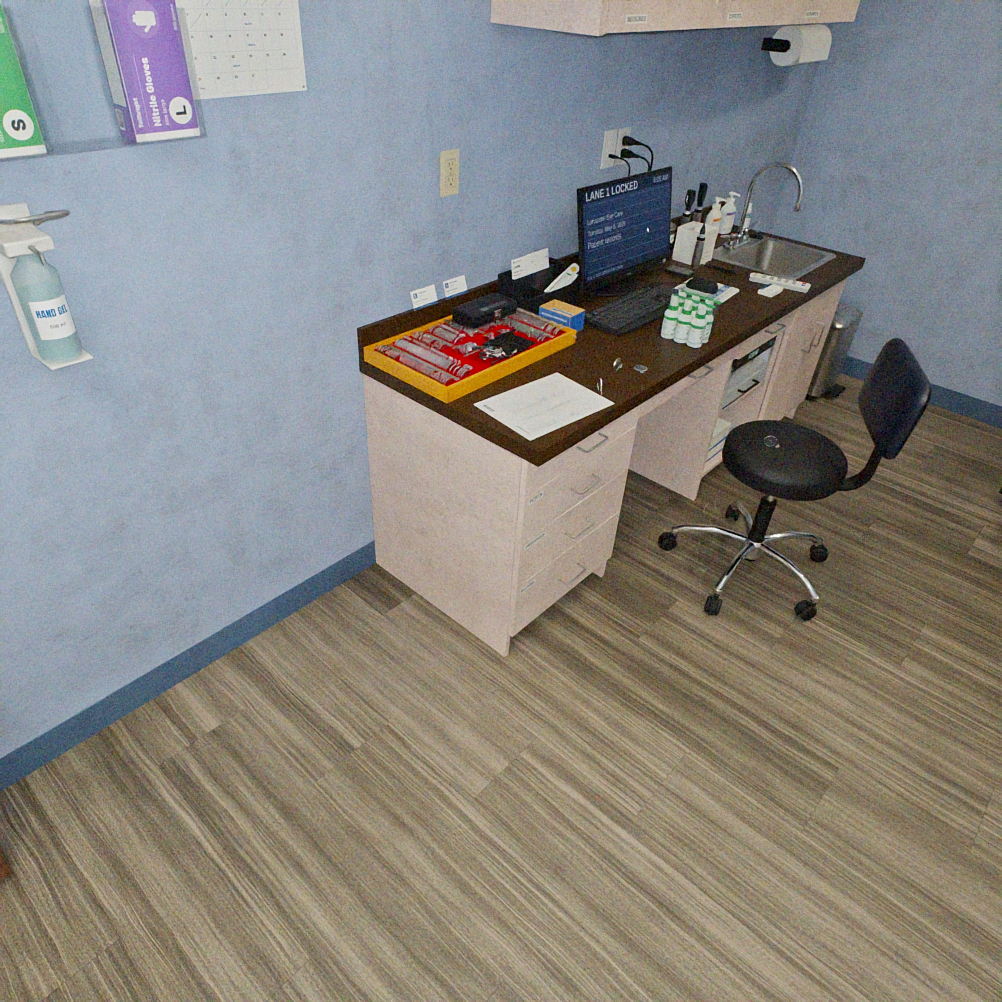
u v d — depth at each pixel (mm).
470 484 1891
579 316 2162
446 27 1728
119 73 1216
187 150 1411
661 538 2546
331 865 1630
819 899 1623
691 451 2722
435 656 2128
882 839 1743
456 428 1831
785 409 3141
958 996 1484
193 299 1553
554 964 1492
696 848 1702
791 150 3464
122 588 1740
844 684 2118
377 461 2158
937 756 1937
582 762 1869
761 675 2130
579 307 2348
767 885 1642
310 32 1490
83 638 1721
